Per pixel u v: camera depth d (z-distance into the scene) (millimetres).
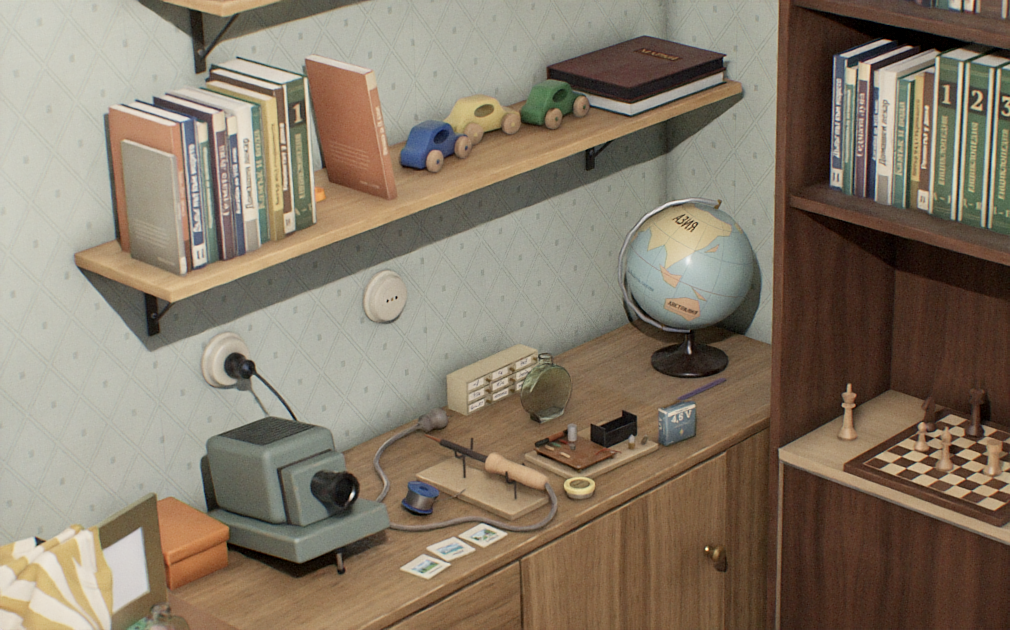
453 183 3433
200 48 3275
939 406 3812
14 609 2946
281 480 3277
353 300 3631
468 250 3793
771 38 3859
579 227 3980
